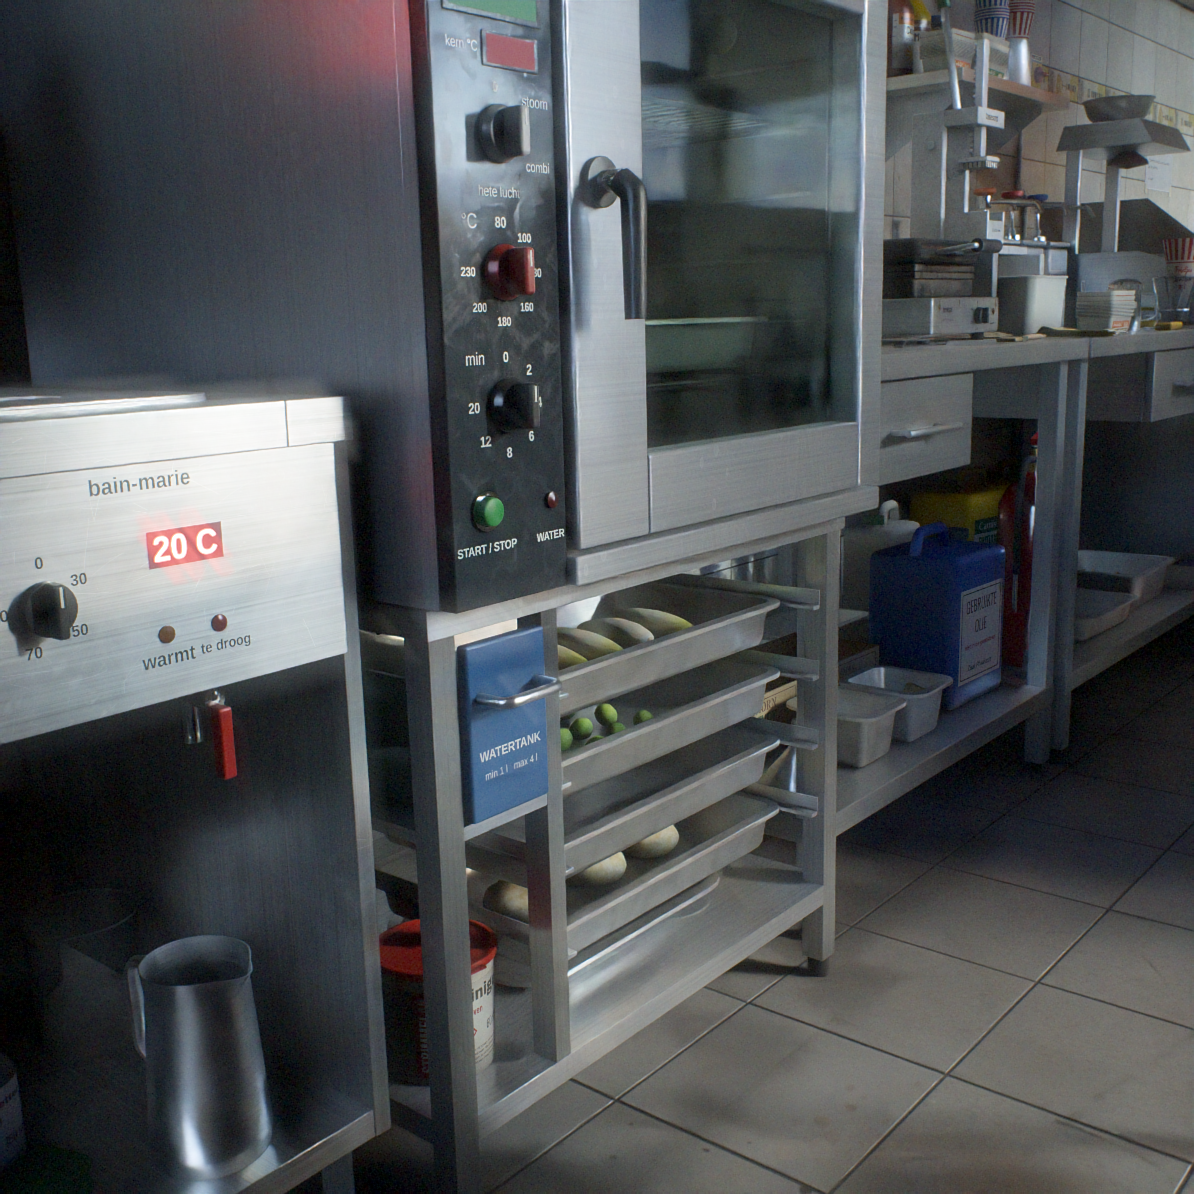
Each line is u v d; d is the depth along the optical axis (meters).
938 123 2.808
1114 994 1.880
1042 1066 1.707
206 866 1.448
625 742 1.604
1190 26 5.008
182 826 1.465
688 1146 1.562
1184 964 1.960
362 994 1.303
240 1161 1.230
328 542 1.189
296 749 1.301
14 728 0.981
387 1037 1.447
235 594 1.119
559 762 1.416
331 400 1.169
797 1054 1.749
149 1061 1.219
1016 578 2.837
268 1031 1.426
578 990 1.630
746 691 1.803
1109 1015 1.825
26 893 1.534
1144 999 1.864
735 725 1.936
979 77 2.791
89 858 1.619
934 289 2.503
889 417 2.016
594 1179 1.507
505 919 1.520
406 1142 1.584
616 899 1.596
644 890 1.672
